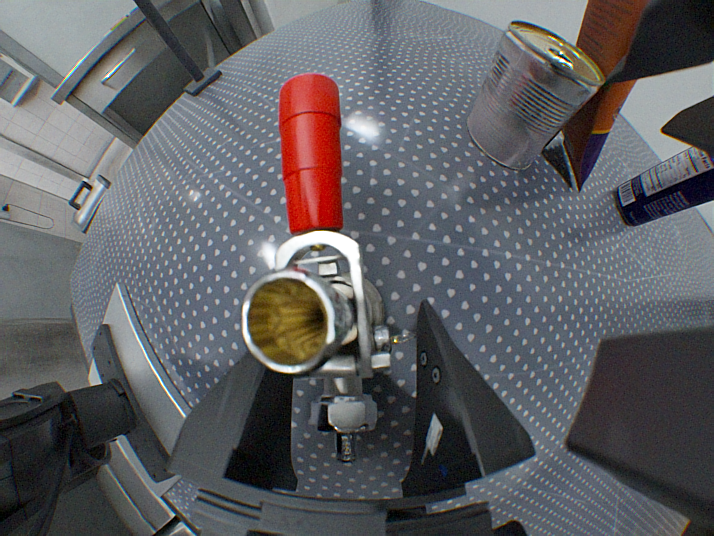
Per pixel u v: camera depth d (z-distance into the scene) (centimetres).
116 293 15.6
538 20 14.1
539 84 6.5
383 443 12.9
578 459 9.4
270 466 5.8
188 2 31.5
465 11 21.3
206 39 71.9
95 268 18.8
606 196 13.7
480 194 15.1
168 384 14.1
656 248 11.5
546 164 15.0
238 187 17.0
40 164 76.0
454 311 14.0
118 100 57.5
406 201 15.5
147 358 14.0
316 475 12.6
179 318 15.7
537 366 12.5
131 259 17.6
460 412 5.2
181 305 15.9
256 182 16.9
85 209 81.7
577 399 11.0
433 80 17.6
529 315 13.3
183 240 16.8
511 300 13.7
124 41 26.7
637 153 13.8
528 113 8.9
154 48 37.1
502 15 17.7
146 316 16.2
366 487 12.1
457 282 14.3
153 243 17.4
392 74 18.1
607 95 5.1
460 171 15.5
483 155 15.6
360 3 24.7
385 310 14.4
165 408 13.0
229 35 80.7
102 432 8.1
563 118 7.5
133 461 12.0
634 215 11.1
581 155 10.4
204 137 19.0
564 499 8.5
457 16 21.8
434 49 19.0
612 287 12.2
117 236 18.7
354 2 25.1
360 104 17.4
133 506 22.7
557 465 9.8
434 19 21.4
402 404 13.3
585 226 13.6
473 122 14.5
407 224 15.2
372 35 20.5
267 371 6.7
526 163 13.8
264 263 15.6
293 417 13.7
